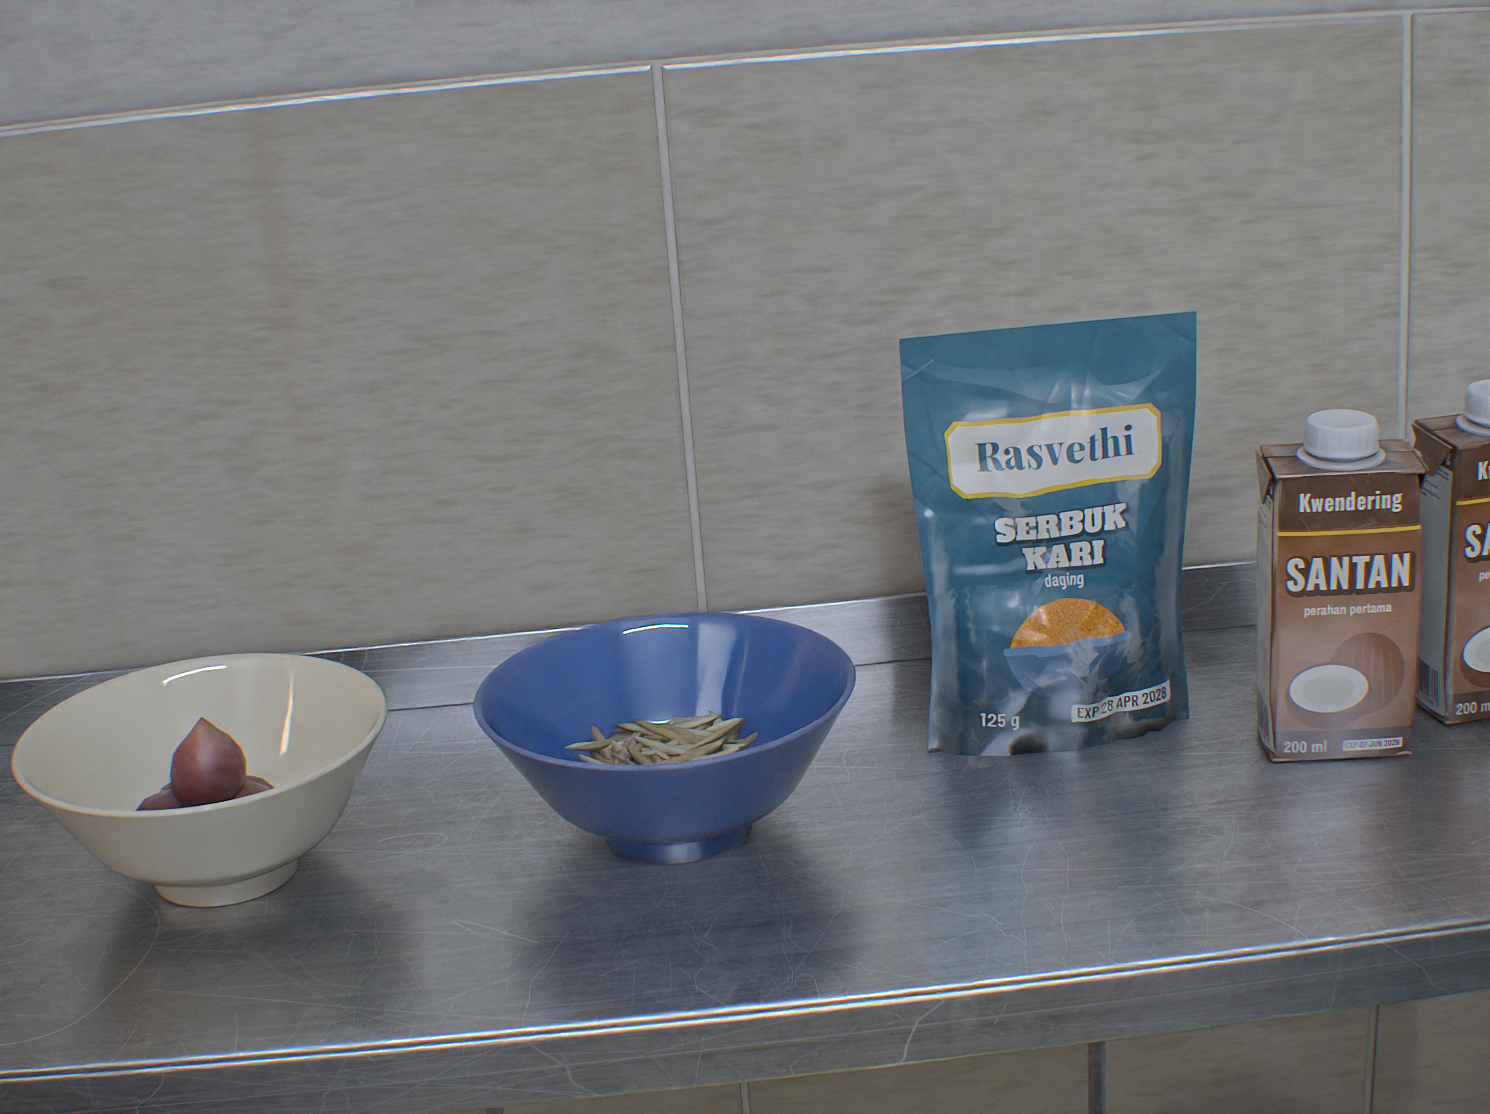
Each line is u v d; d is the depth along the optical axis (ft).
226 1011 2.279
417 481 2.894
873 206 2.817
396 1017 2.251
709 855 2.532
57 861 2.626
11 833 2.705
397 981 2.319
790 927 2.374
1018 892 2.409
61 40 2.669
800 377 2.890
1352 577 2.556
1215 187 2.846
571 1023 2.223
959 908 2.386
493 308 2.822
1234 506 3.007
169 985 2.335
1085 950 2.283
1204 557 3.030
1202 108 2.807
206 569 2.912
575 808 2.441
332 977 2.334
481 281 2.808
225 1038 2.229
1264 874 2.402
